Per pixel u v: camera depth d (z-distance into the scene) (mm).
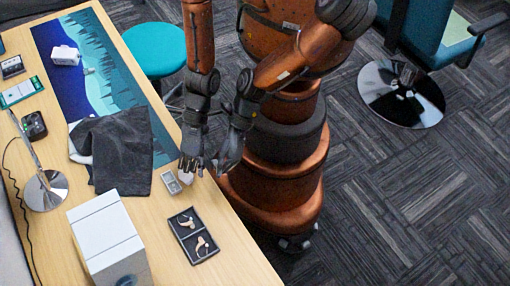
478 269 1915
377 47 2866
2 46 1395
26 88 1313
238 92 1023
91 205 829
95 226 802
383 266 1894
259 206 1702
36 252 998
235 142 1051
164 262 1022
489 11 3387
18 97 1287
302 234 1782
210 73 1028
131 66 1426
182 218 1096
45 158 1169
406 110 2478
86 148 1170
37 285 948
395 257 1926
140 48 1840
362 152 2288
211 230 1087
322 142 1637
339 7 771
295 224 1694
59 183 1112
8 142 1189
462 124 2498
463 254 1959
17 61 1383
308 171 1566
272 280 1021
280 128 1465
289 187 1599
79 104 1300
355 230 1996
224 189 1758
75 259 1000
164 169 1186
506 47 3081
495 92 2724
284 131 1459
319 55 849
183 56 1855
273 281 1020
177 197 1136
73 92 1329
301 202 1721
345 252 1922
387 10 2047
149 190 1134
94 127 1166
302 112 1453
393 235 1996
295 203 1699
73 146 1186
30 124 1219
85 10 1600
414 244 1974
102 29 1533
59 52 1369
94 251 771
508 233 2051
